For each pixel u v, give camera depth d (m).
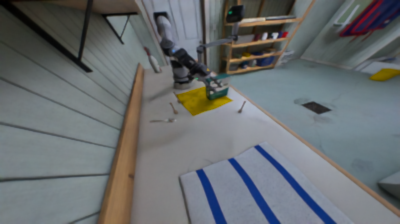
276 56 2.734
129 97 0.550
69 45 0.316
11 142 0.148
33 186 0.151
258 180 0.299
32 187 0.150
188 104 0.591
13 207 0.130
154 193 0.293
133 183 0.312
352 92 1.816
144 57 1.498
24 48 0.206
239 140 0.402
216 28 1.900
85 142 0.249
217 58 2.432
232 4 1.677
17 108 0.166
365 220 0.233
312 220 0.235
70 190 0.186
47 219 0.151
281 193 0.274
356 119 1.375
